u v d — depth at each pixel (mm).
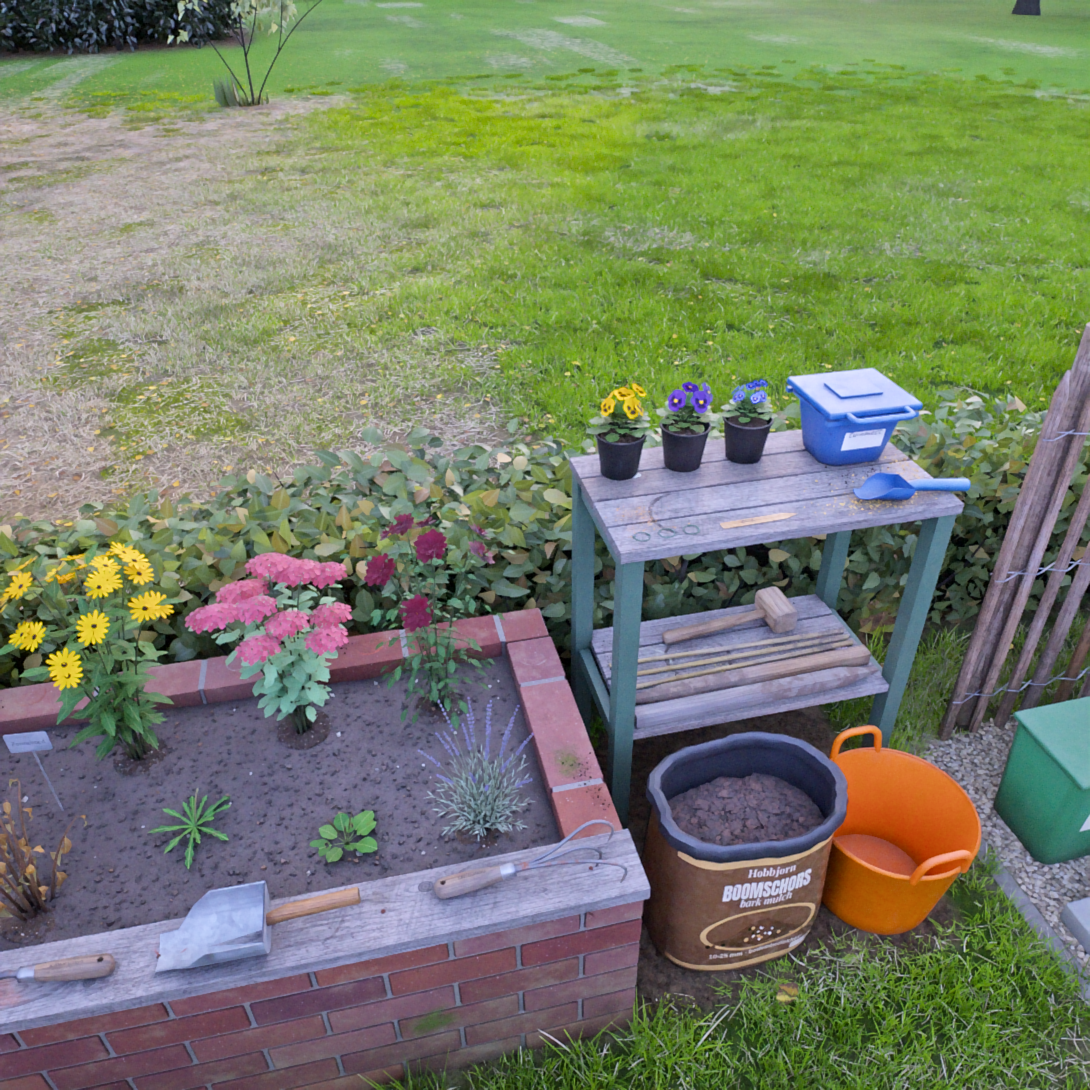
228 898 1281
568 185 6778
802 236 5709
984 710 2099
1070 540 1843
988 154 7710
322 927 1281
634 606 1540
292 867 1444
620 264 5156
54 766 1636
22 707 1713
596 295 4759
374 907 1308
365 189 6830
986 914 1750
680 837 1464
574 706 1703
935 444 2124
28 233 5978
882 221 5931
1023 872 1844
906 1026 1548
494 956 1356
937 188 6783
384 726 1712
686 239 5638
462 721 1725
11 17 14944
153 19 16421
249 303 4733
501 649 1878
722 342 4251
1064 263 5207
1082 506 1796
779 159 7531
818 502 1592
